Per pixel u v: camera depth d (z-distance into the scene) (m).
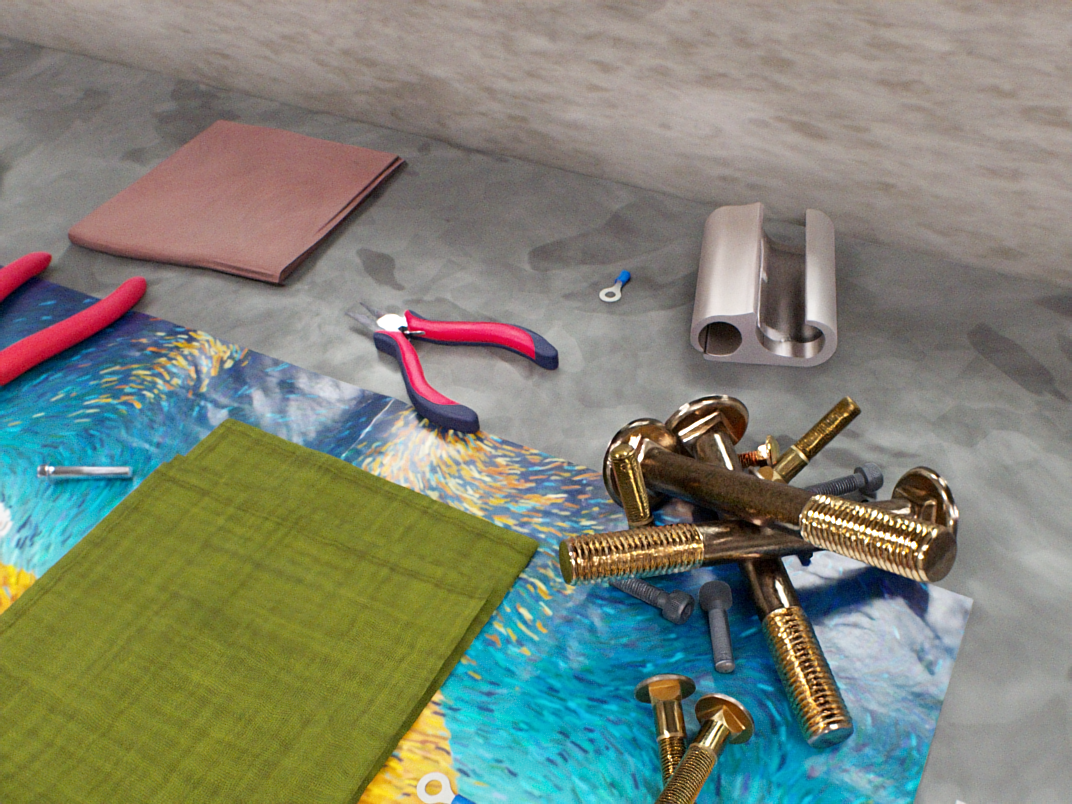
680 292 0.533
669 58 0.542
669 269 0.548
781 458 0.418
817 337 0.489
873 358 0.492
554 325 0.517
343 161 0.621
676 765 0.333
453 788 0.344
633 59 0.553
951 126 0.498
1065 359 0.487
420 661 0.374
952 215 0.532
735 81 0.534
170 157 0.631
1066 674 0.368
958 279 0.533
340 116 0.686
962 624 0.383
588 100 0.585
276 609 0.393
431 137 0.661
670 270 0.547
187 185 0.606
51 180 0.632
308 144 0.637
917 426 0.459
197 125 0.676
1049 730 0.353
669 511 0.427
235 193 0.598
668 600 0.380
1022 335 0.500
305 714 0.360
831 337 0.472
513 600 0.398
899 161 0.524
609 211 0.589
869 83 0.502
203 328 0.525
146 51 0.729
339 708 0.361
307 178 0.606
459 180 0.617
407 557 0.409
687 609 0.386
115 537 0.421
